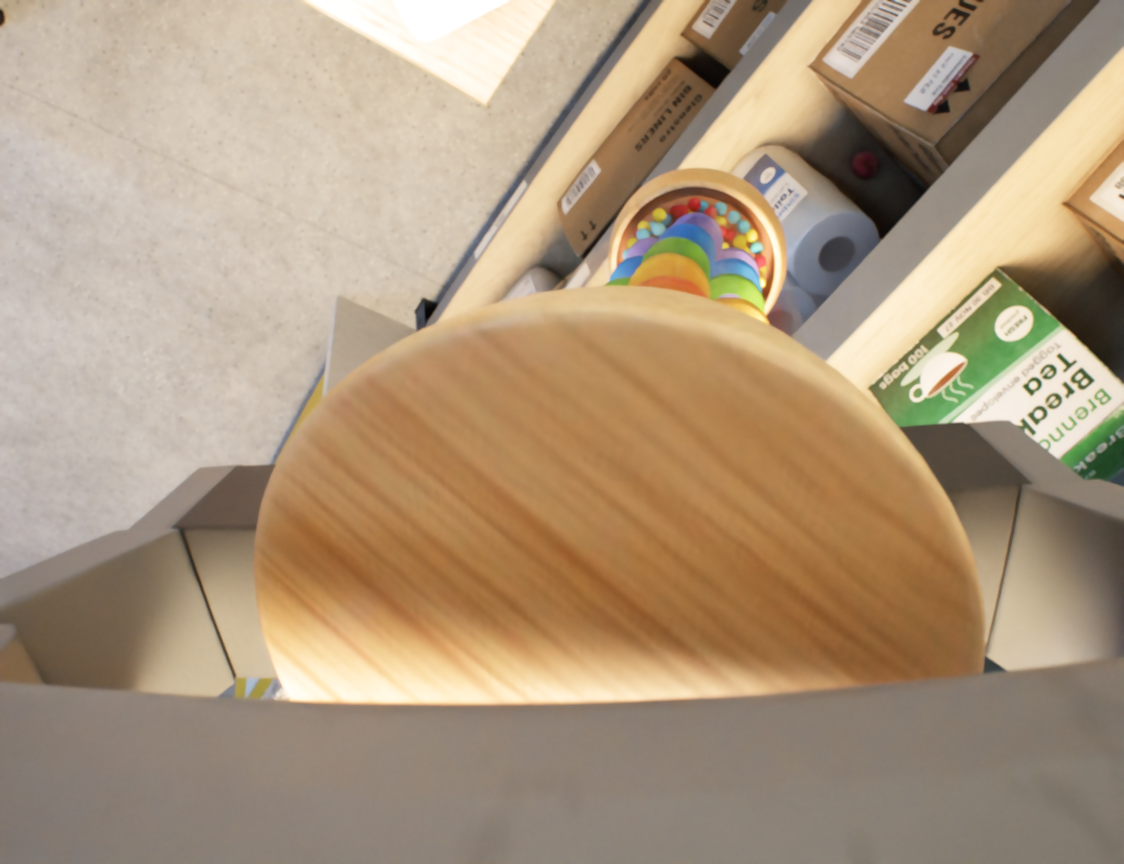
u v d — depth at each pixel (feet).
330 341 4.471
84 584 0.182
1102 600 0.166
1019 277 1.777
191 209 4.236
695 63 3.760
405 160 4.328
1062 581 0.176
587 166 4.020
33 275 4.257
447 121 4.214
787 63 2.570
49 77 3.512
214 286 4.621
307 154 4.173
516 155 4.442
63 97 3.602
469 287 4.470
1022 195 1.601
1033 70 1.824
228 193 4.224
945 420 1.716
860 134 2.817
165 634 0.205
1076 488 0.177
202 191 4.177
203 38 3.589
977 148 1.634
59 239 4.147
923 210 1.725
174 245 4.366
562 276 4.539
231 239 4.429
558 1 3.846
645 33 3.607
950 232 1.638
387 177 4.378
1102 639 0.167
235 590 0.215
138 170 3.992
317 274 4.726
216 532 0.207
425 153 4.323
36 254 4.171
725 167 2.831
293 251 4.580
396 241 4.683
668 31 3.617
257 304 4.779
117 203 4.093
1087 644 0.172
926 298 1.771
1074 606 0.174
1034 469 0.190
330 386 4.129
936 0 2.109
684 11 3.555
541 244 4.362
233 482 0.236
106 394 4.985
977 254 1.702
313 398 4.832
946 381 1.751
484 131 4.299
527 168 4.514
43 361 4.687
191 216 4.266
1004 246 1.699
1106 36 1.404
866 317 1.781
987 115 1.905
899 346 1.867
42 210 3.997
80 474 5.419
